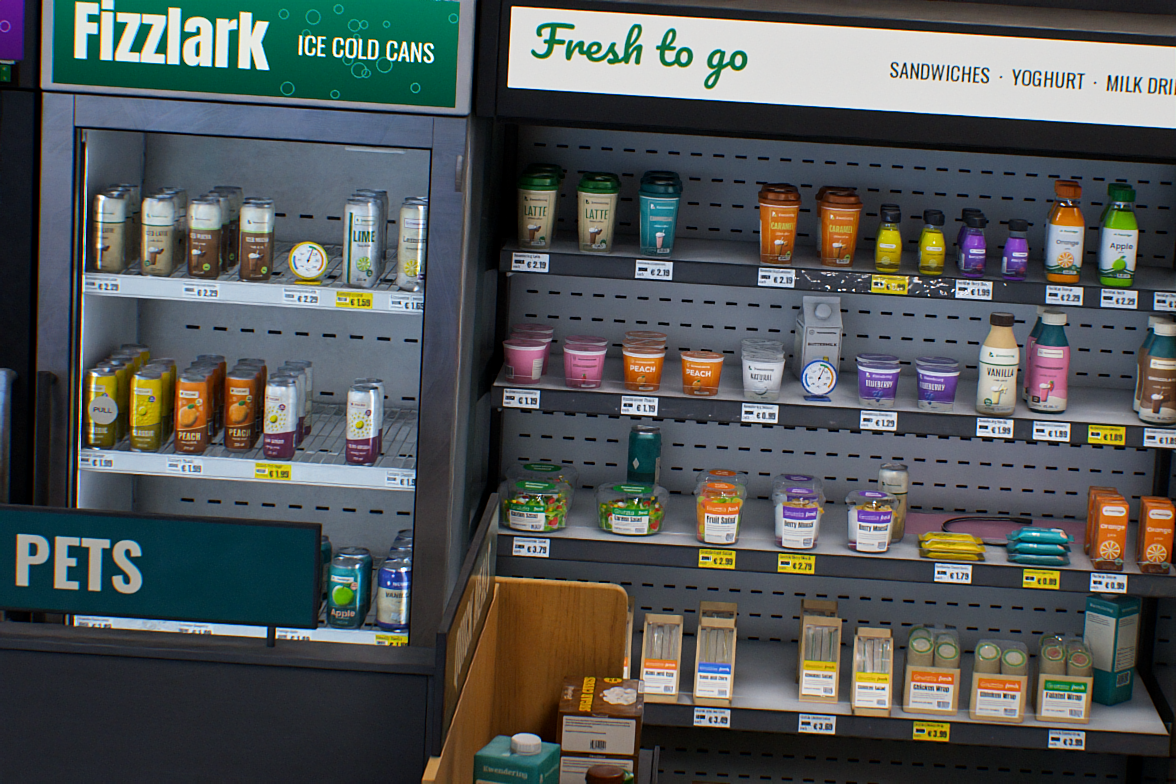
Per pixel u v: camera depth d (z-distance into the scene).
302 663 3.014
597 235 4.760
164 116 4.466
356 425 4.639
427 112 4.452
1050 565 4.762
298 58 4.439
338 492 5.188
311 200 5.095
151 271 4.599
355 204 4.606
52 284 4.516
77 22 4.435
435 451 4.553
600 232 4.760
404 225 4.611
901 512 4.846
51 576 3.032
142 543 3.024
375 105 4.450
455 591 2.878
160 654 3.015
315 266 4.645
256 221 4.582
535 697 3.447
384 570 4.694
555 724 3.453
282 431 4.646
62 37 4.439
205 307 5.132
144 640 3.039
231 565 3.027
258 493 5.191
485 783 2.827
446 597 4.653
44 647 3.016
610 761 3.273
